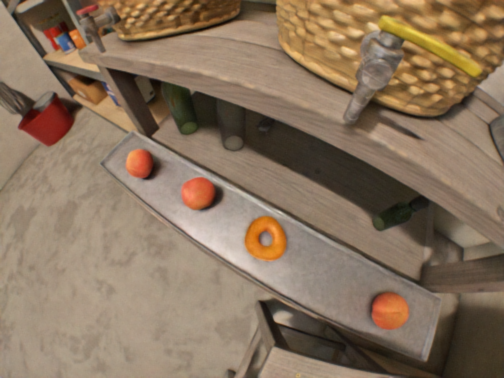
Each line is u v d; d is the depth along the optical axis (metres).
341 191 0.479
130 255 0.667
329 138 0.176
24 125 0.815
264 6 0.376
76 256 0.649
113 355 0.473
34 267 0.601
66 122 1.010
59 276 0.597
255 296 0.605
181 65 0.205
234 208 0.452
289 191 0.481
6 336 0.409
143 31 0.242
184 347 0.513
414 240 0.403
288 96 0.168
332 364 0.182
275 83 0.179
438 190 0.135
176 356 0.496
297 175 0.504
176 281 0.627
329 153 0.541
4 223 0.698
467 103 0.197
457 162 0.133
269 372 0.181
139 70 0.251
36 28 0.628
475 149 0.144
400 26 0.063
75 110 1.175
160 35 0.253
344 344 0.376
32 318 0.484
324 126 0.168
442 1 0.058
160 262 0.660
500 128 0.141
